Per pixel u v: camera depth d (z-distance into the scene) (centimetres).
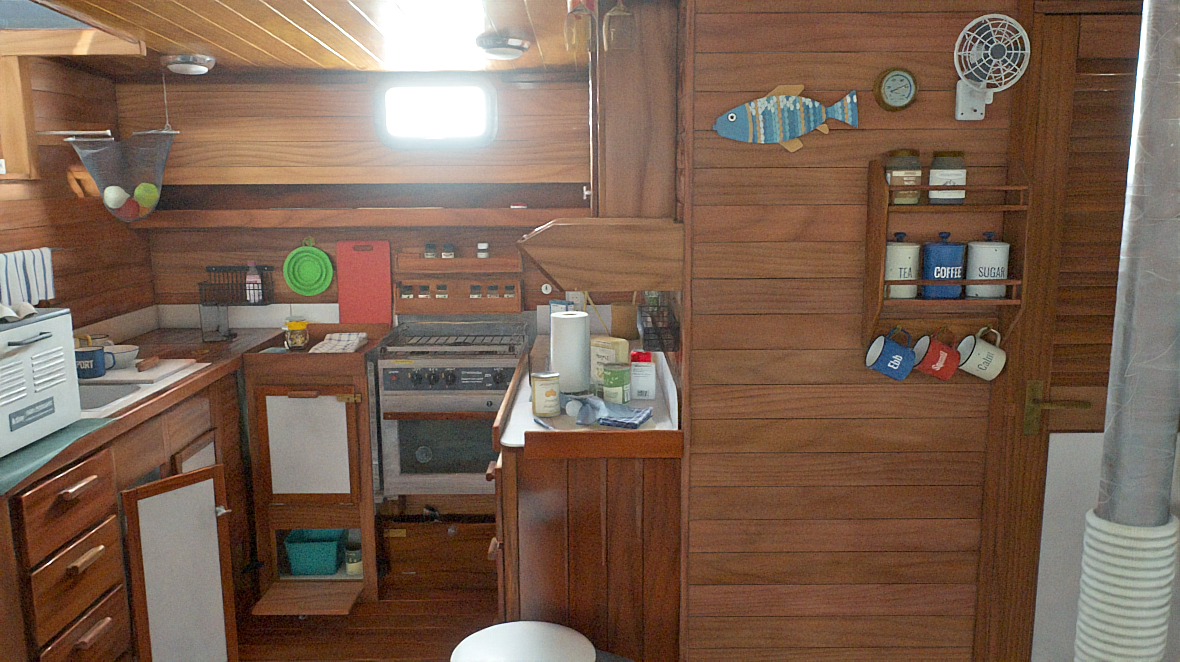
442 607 348.4
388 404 339.2
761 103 219.9
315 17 265.3
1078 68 220.7
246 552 345.8
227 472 327.7
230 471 330.3
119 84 357.0
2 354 209.3
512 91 358.9
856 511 238.6
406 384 341.0
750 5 217.1
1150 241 54.2
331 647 319.5
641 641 245.1
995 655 244.5
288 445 340.3
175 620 268.3
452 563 359.9
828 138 222.4
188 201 381.9
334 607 328.4
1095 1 216.1
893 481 237.3
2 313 213.2
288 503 345.8
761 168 223.6
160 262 386.7
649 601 243.1
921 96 220.7
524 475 237.1
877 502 238.2
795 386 233.0
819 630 244.4
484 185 380.9
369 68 345.6
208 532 274.4
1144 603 56.9
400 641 323.3
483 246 380.5
